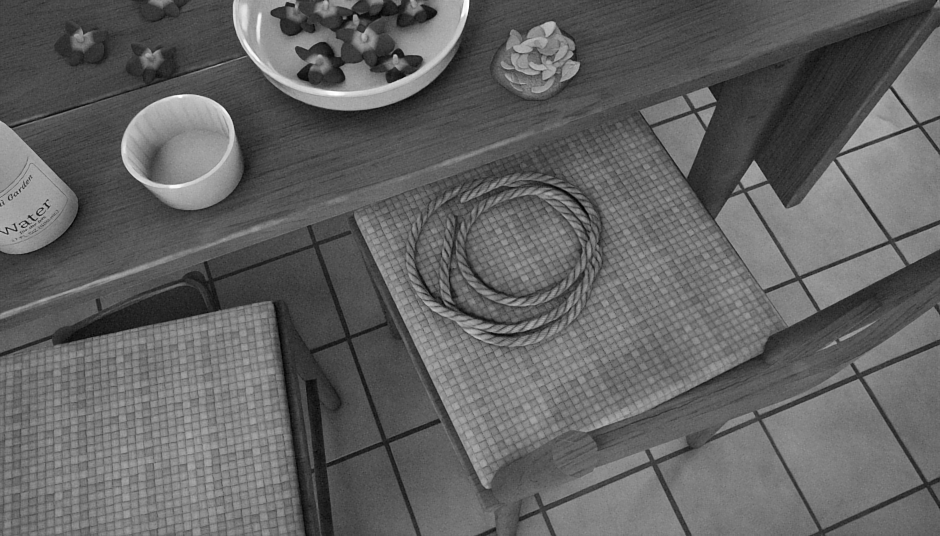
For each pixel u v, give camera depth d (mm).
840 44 914
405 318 930
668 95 711
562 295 938
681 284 943
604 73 705
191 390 893
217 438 870
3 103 694
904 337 1389
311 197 654
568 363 903
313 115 688
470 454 864
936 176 1523
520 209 986
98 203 653
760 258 1454
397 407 1342
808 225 1481
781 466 1298
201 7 738
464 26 683
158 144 663
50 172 608
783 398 504
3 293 620
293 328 998
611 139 1028
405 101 693
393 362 1375
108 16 734
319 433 1127
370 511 1273
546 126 682
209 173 610
